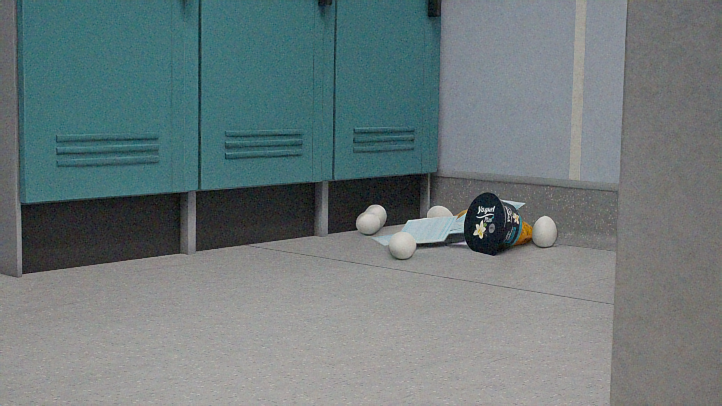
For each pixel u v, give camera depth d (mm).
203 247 1808
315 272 1613
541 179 2076
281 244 1894
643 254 741
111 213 1661
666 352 735
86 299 1380
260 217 1902
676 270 726
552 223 1904
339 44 1960
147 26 1634
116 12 1589
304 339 1183
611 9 1956
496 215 1821
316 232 2006
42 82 1506
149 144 1654
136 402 937
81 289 1447
